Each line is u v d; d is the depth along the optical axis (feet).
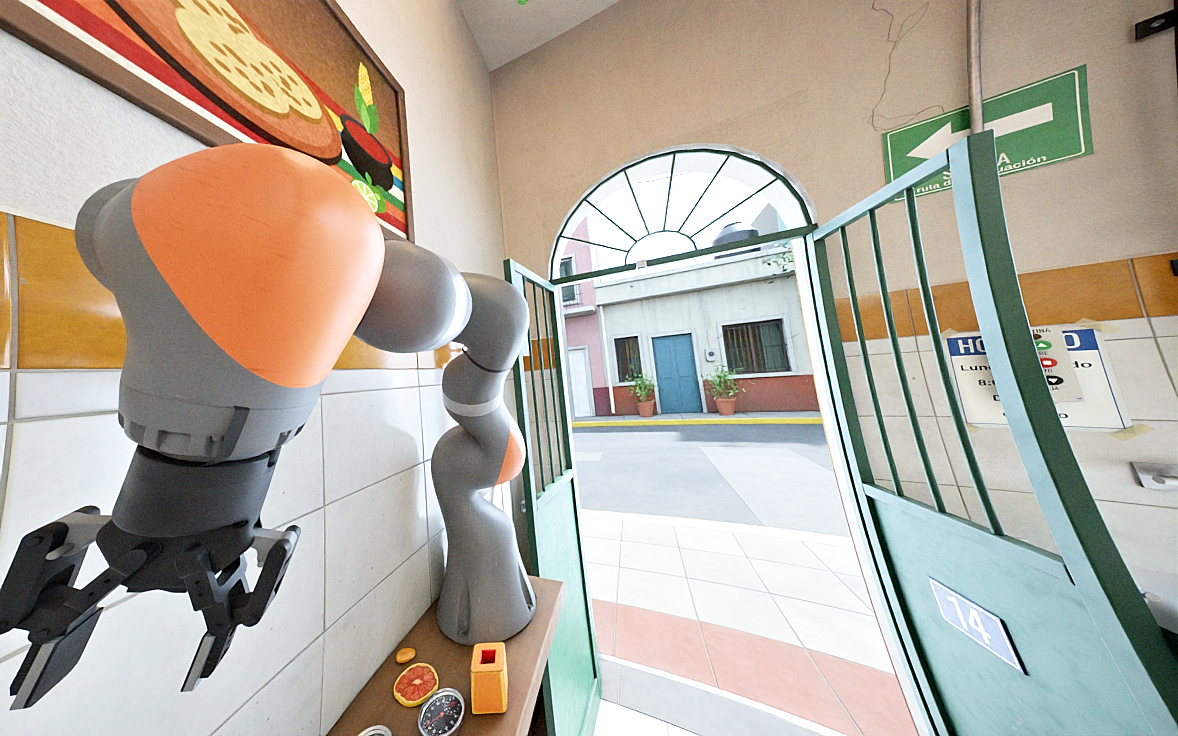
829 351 3.991
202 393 0.654
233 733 1.583
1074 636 2.638
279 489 1.789
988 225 2.593
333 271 0.702
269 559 0.831
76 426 1.239
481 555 2.496
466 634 2.395
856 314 3.632
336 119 2.450
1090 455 3.470
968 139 2.655
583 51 5.327
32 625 0.784
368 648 2.224
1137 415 3.415
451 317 1.307
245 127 1.855
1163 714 2.399
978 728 3.423
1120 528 3.428
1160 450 3.385
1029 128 3.691
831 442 4.495
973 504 3.650
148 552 0.769
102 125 1.423
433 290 1.214
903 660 3.968
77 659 0.851
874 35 4.112
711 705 4.715
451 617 2.464
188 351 0.632
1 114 1.248
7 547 1.134
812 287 4.247
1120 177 3.531
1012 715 3.134
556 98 5.458
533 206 5.524
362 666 2.175
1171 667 2.369
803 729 4.509
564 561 4.384
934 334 2.955
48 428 1.196
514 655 2.250
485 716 1.904
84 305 1.284
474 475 2.562
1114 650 2.466
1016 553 2.726
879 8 4.121
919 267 3.005
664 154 4.876
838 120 4.150
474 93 5.163
